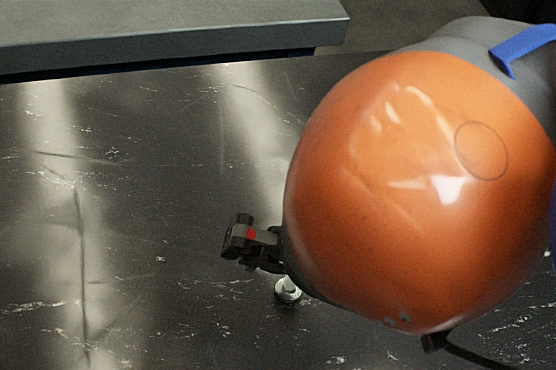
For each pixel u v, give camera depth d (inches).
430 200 12.58
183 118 33.76
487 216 12.75
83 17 36.80
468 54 14.92
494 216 12.80
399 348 28.14
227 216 30.74
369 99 13.63
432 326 13.68
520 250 13.17
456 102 13.49
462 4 108.67
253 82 35.95
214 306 28.03
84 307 27.11
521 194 13.21
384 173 12.73
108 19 36.99
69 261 28.21
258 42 39.42
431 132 12.96
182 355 26.57
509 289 13.66
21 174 30.38
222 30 38.15
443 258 12.67
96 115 33.05
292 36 39.82
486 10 108.78
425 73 13.93
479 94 13.88
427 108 13.24
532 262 13.86
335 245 13.56
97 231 29.26
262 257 24.37
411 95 13.44
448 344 15.39
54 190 30.15
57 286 27.46
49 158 31.13
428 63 14.28
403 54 14.97
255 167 32.62
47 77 38.34
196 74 35.68
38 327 26.30
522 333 29.41
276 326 27.92
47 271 27.78
